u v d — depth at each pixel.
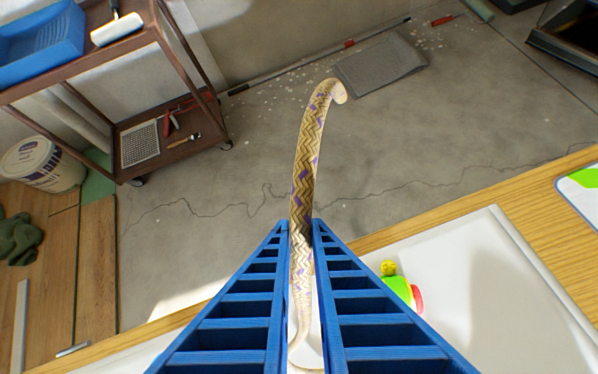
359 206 1.341
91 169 1.807
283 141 1.600
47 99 1.445
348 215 1.332
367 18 1.776
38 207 1.745
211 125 1.590
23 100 1.534
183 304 1.305
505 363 0.389
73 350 0.523
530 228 0.457
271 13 1.572
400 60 1.653
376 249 0.491
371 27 1.836
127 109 1.764
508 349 0.395
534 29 1.439
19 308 1.442
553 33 1.398
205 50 1.622
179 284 1.351
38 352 1.335
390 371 0.055
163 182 1.645
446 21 1.734
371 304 0.073
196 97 1.274
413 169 1.368
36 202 1.767
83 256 1.512
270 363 0.054
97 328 1.320
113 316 1.330
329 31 1.767
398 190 1.337
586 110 1.323
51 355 1.315
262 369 0.055
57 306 1.420
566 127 1.307
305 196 0.114
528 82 1.450
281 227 0.118
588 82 1.383
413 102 1.538
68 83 1.451
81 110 1.678
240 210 1.461
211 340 0.065
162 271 1.399
